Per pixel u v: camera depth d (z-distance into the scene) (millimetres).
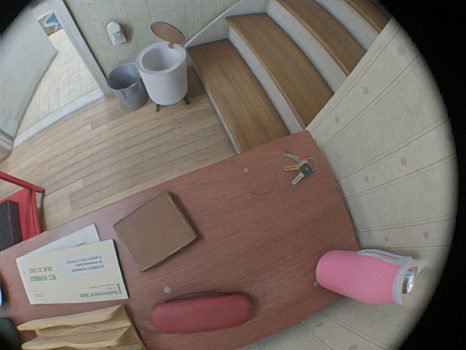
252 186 376
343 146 391
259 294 336
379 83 235
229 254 351
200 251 353
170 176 1209
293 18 869
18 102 1222
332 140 420
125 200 371
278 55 952
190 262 349
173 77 961
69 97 1348
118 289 331
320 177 379
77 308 326
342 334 232
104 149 1250
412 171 230
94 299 326
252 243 355
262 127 1064
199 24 1053
